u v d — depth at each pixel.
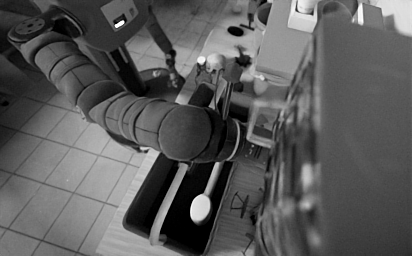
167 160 0.573
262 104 0.152
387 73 0.113
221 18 1.103
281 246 0.130
